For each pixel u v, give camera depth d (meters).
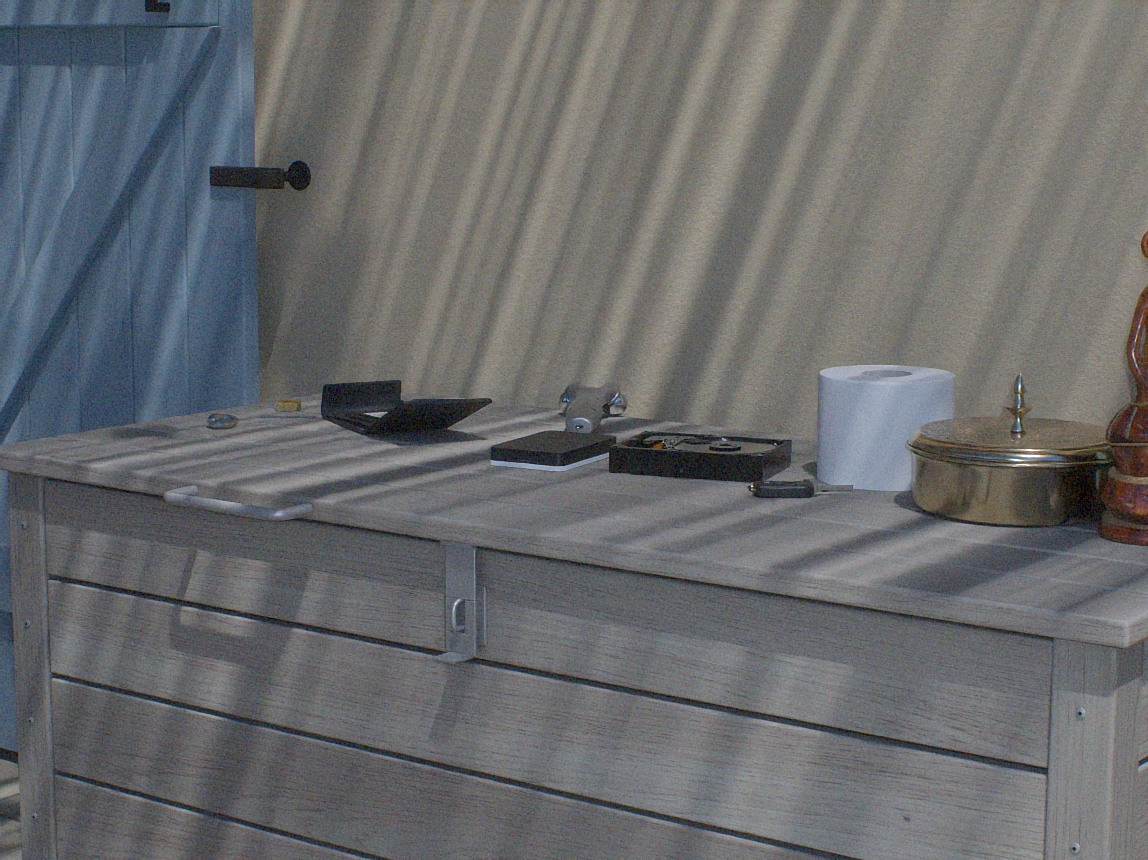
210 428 2.431
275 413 2.534
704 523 1.945
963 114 2.280
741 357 2.467
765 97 2.410
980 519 1.937
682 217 2.489
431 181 2.686
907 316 2.344
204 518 2.163
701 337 2.494
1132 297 2.200
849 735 1.785
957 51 2.275
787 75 2.391
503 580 1.961
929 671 1.731
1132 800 1.685
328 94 2.762
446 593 1.984
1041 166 2.238
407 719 2.045
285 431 2.413
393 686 2.050
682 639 1.860
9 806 2.996
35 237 3.013
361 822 2.093
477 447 2.319
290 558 2.104
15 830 2.904
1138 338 1.857
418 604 2.020
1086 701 1.654
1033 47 2.227
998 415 2.298
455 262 2.680
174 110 2.827
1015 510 1.924
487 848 2.009
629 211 2.528
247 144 2.783
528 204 2.607
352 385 2.501
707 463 2.143
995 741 1.705
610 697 1.910
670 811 1.888
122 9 2.836
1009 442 1.944
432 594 2.009
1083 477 1.926
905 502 2.040
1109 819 1.656
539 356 2.625
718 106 2.445
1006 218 2.267
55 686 2.318
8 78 3.006
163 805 2.247
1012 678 1.691
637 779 1.904
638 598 1.880
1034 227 2.251
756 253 2.440
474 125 2.639
